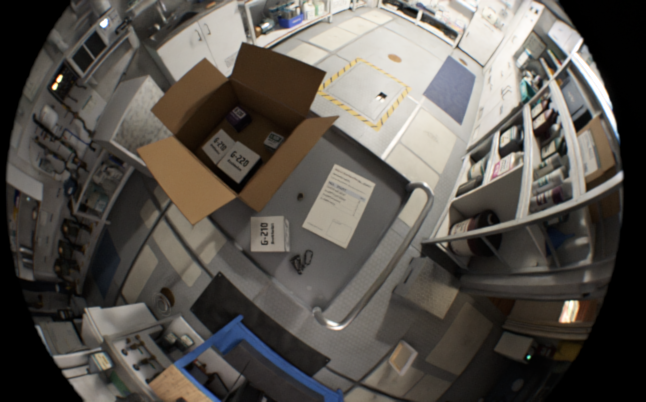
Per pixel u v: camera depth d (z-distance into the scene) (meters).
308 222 0.593
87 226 1.245
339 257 0.567
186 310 1.222
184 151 0.494
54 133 0.505
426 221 1.433
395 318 1.233
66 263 0.870
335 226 0.590
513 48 0.984
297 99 0.513
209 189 0.442
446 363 1.061
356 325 1.228
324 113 1.684
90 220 1.285
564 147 0.430
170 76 1.255
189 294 1.263
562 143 0.399
